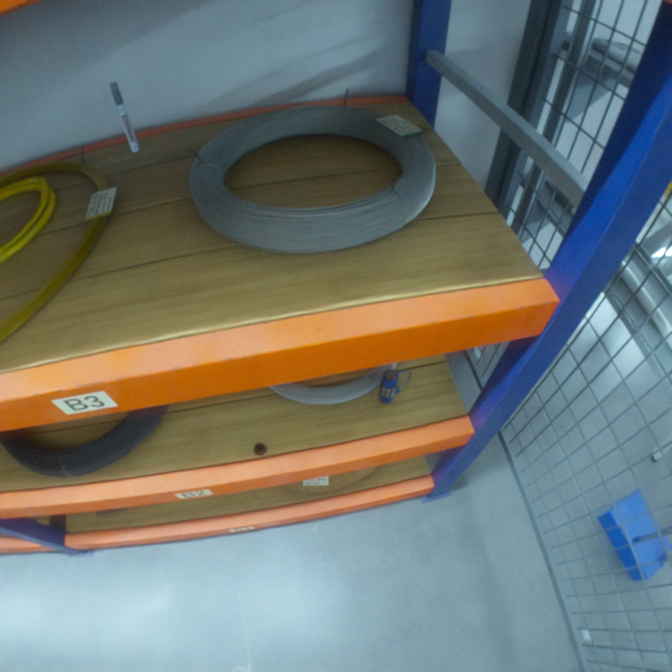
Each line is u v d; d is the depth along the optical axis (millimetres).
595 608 1011
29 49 529
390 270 472
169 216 539
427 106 772
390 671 948
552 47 636
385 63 747
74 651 921
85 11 515
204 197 482
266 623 1024
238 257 486
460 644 985
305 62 716
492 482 1267
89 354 408
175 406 810
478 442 834
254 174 593
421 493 1163
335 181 579
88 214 523
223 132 586
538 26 632
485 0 649
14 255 507
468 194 566
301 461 750
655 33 221
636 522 1154
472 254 490
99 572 1074
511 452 1193
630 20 685
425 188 500
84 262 490
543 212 928
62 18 509
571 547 1129
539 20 622
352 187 570
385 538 1173
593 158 1046
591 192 358
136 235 517
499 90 835
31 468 675
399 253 489
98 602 1019
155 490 708
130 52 607
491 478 1275
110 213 550
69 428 777
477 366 1370
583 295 442
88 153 675
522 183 985
